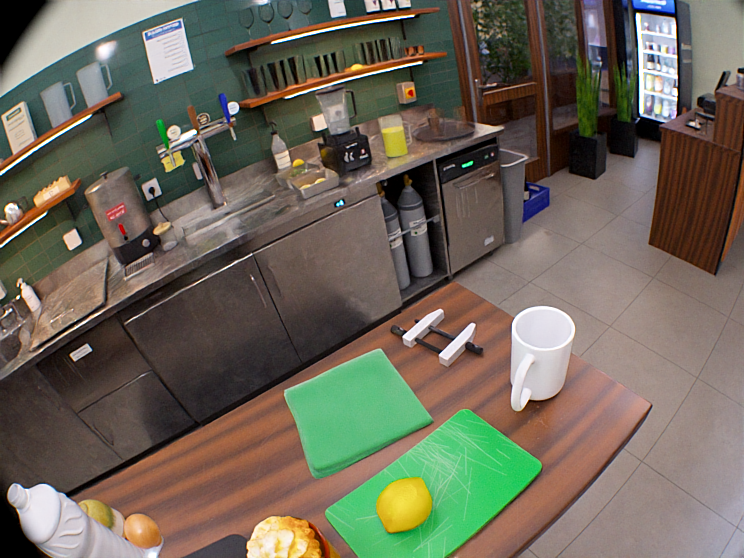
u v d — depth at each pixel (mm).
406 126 2446
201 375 1694
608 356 1840
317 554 347
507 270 2558
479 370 619
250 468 527
